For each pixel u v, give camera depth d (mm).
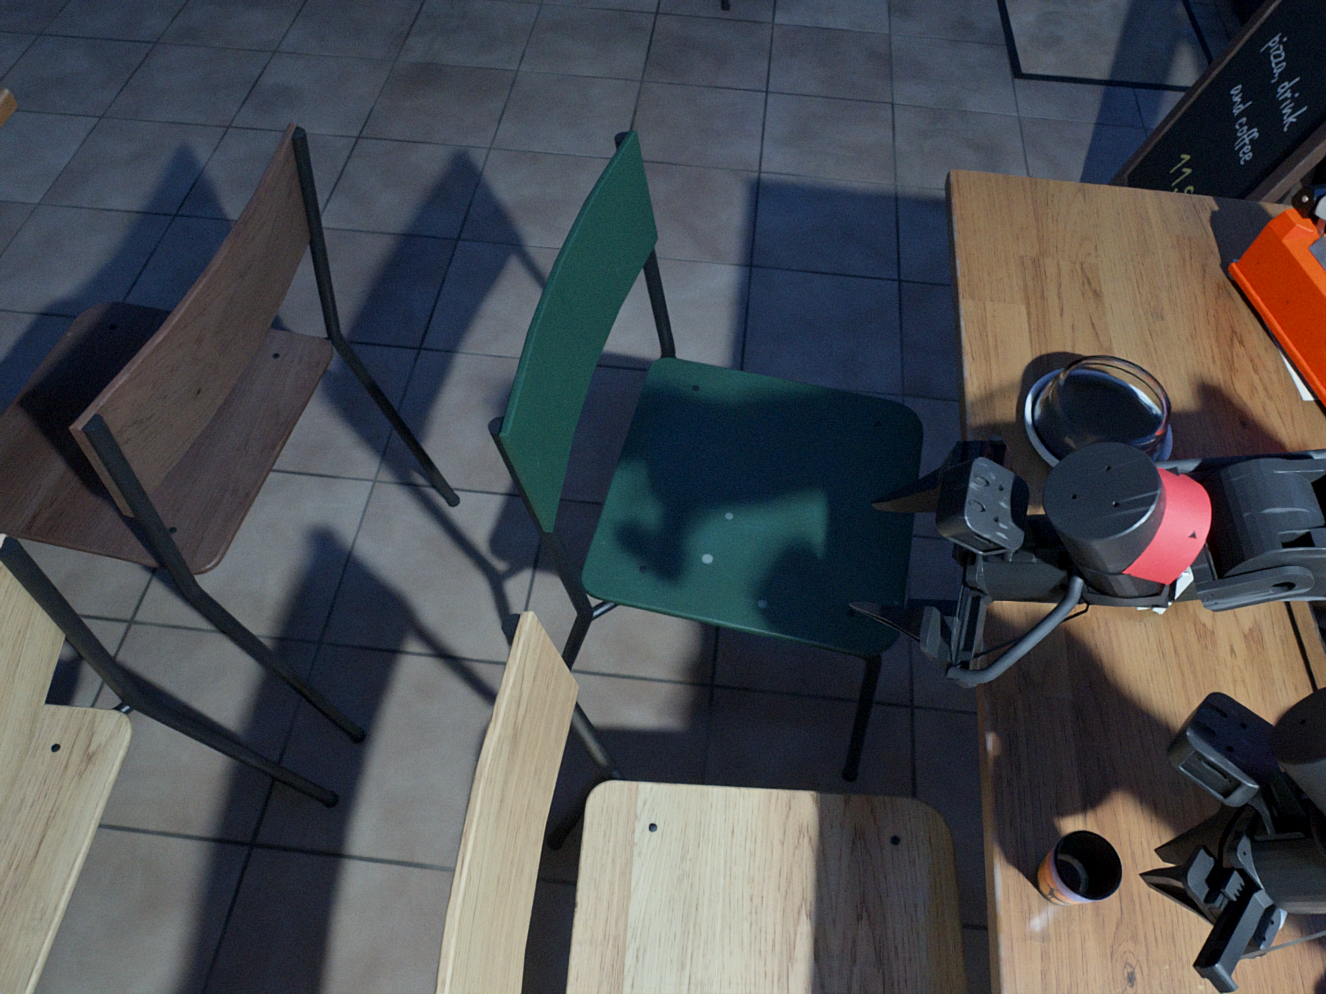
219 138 2319
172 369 944
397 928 1356
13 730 812
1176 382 981
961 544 555
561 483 1009
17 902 942
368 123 2365
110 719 1049
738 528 1211
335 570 1671
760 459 1272
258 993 1304
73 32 2554
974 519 533
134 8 2626
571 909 1378
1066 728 771
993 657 804
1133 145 2416
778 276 2108
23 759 835
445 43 2567
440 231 2155
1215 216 1129
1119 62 2615
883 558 1194
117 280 2044
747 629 1137
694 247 2151
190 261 2081
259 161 2274
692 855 990
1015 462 917
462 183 2249
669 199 2238
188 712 1521
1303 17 1579
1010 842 720
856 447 1288
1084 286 1055
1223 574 519
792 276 2109
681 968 930
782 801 1024
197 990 1304
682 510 1224
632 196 1125
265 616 1619
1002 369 983
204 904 1365
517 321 2010
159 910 1358
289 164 1088
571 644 1218
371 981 1318
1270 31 1666
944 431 1883
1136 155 1999
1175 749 519
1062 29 2697
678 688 1571
